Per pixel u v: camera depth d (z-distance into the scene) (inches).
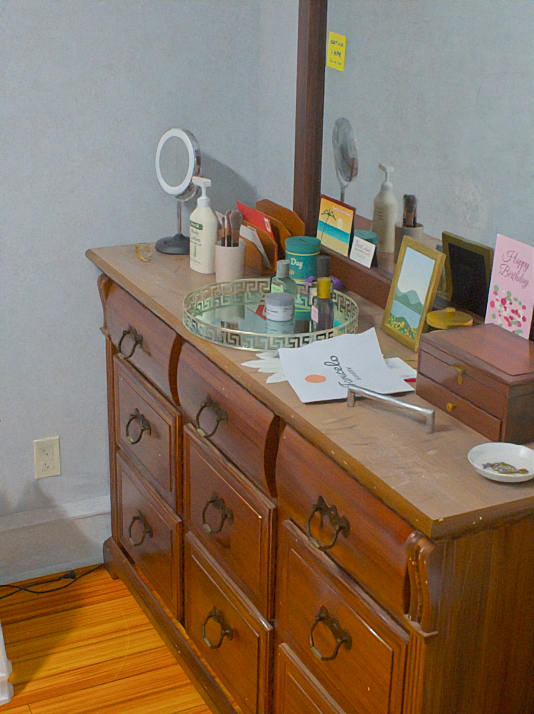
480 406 72.24
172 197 112.50
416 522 62.84
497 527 65.02
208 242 104.59
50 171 110.30
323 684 80.13
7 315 113.13
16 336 114.27
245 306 95.76
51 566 124.16
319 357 82.78
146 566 115.00
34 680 106.38
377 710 73.35
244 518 89.26
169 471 104.03
